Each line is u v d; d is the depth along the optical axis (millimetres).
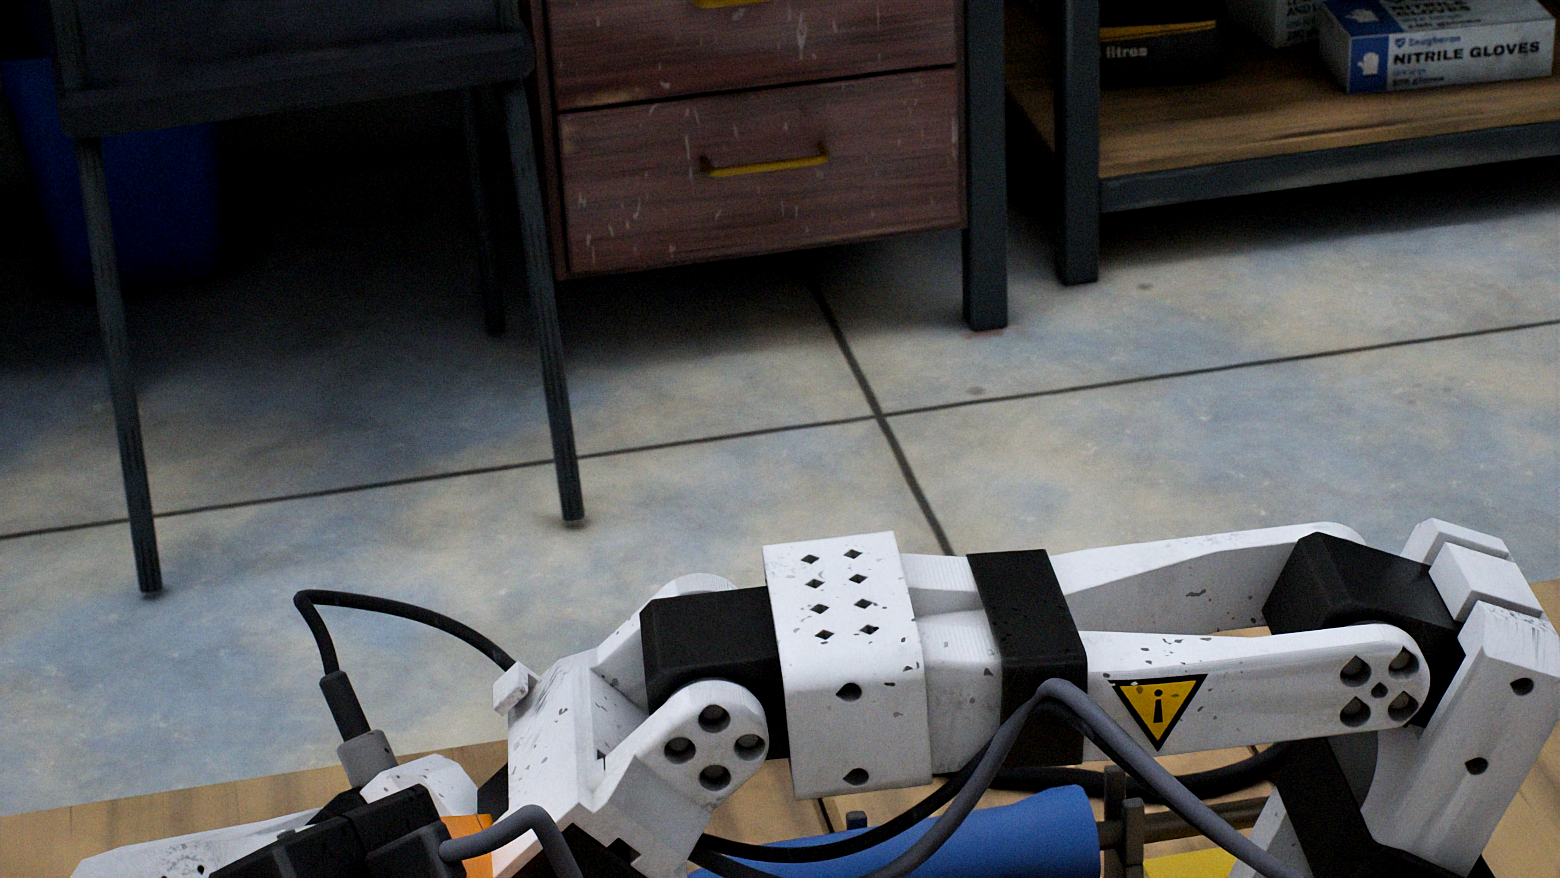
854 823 898
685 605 635
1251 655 613
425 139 3740
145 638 2775
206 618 2801
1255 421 3041
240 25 2776
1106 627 647
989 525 2885
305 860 556
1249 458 2975
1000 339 3226
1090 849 884
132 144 3333
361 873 564
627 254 3100
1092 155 3262
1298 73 3470
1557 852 980
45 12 2856
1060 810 887
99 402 3192
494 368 3220
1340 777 657
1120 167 3278
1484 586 631
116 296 2725
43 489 3032
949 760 620
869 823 1011
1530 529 2833
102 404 3188
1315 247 3389
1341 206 3482
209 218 3406
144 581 2818
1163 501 2909
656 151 3054
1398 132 3328
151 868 666
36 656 2756
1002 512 2905
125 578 2871
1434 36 3388
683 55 3012
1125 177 3283
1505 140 3358
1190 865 942
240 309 3375
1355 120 3343
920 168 3123
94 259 2711
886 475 2979
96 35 2770
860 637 610
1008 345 3213
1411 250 3371
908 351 3211
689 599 637
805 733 609
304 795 1041
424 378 3207
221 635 2774
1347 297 3276
